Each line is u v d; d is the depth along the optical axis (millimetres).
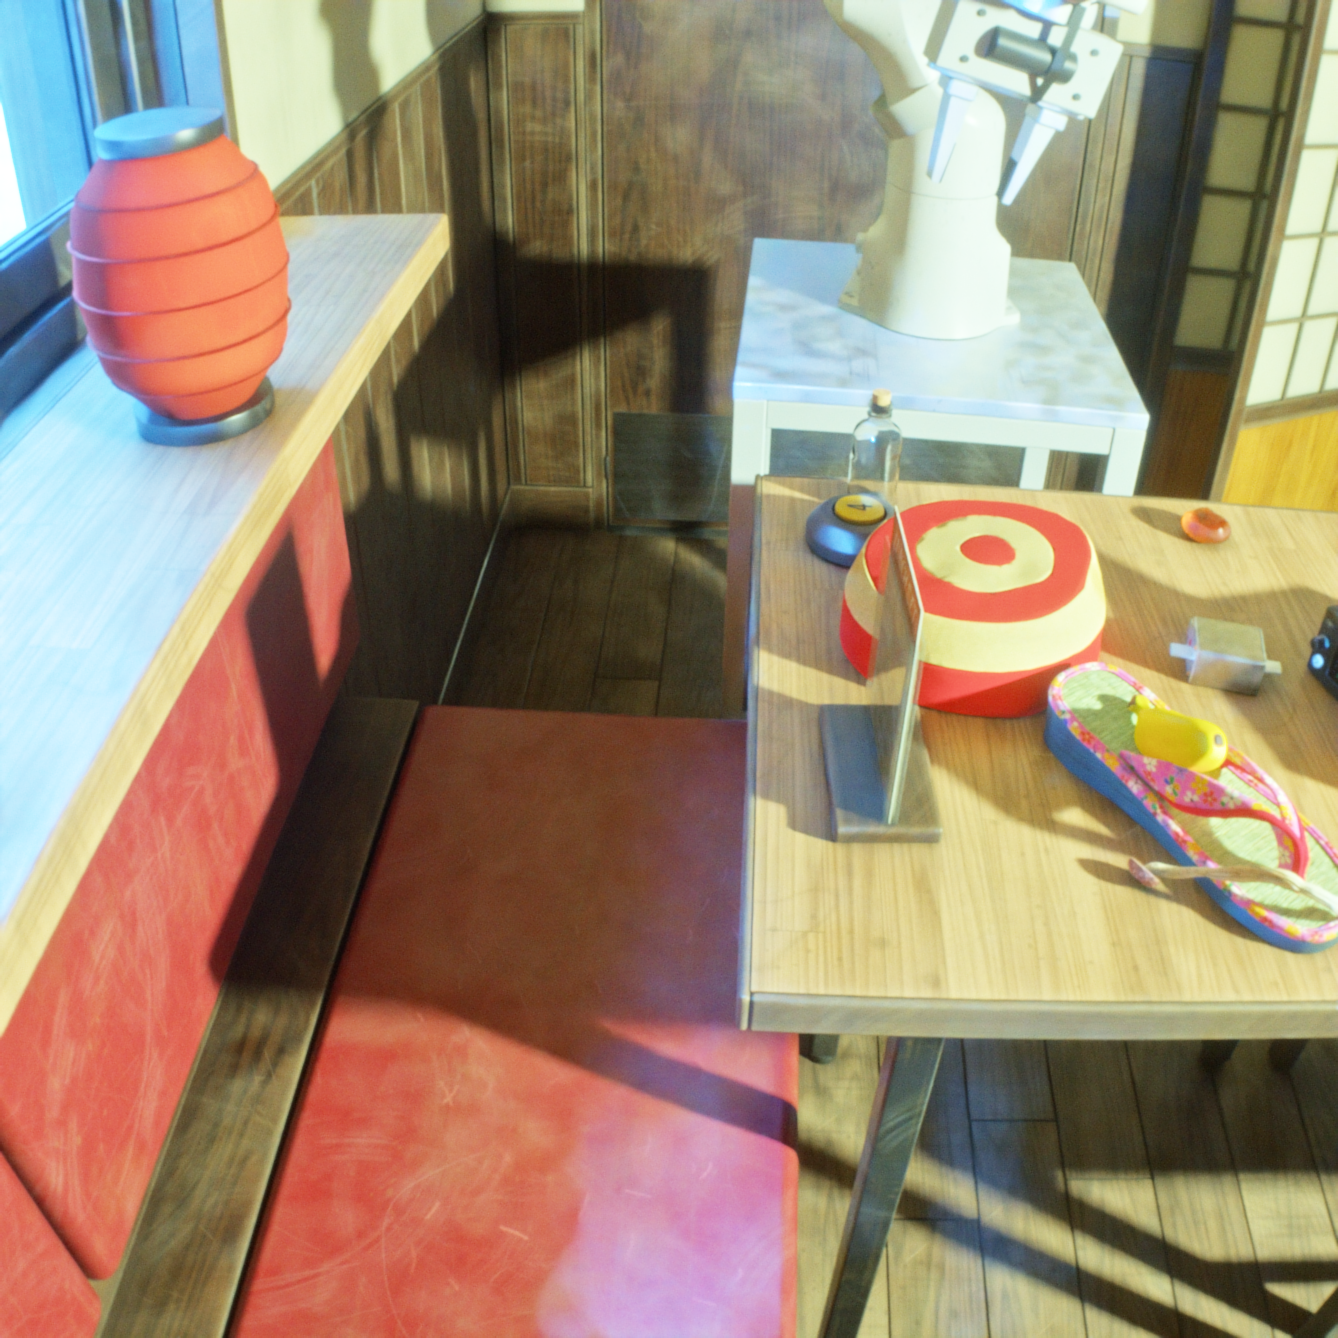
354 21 1214
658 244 2014
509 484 2303
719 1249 811
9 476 643
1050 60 803
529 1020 965
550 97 1878
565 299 2081
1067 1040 1454
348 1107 896
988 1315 1180
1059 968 665
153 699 514
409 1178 851
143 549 582
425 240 925
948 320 1235
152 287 592
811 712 837
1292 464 1957
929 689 833
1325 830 745
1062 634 821
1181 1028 650
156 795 770
